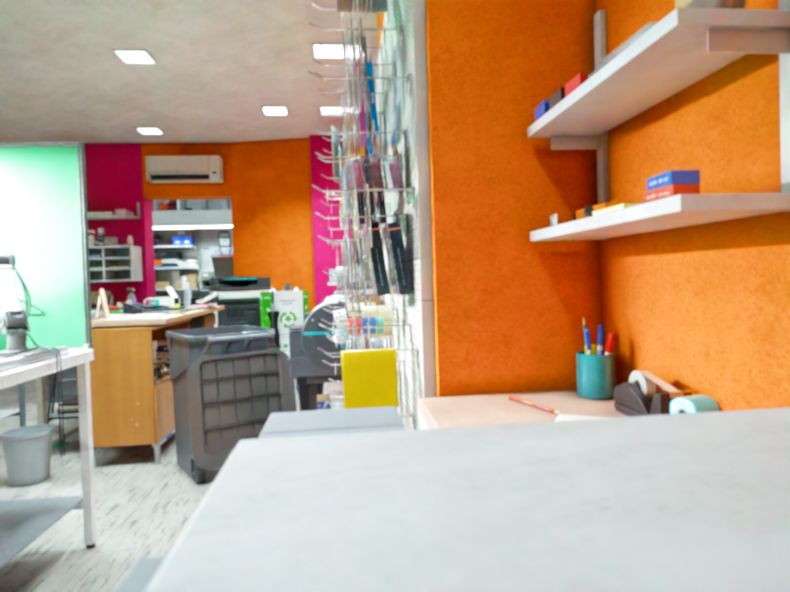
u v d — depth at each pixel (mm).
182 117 5609
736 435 379
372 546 237
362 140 1621
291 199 6595
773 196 709
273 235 6635
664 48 766
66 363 2174
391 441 389
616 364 1233
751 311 821
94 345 3470
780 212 761
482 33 1252
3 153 2407
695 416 431
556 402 1152
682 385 995
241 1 3327
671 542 233
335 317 2648
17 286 2423
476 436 395
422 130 1278
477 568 217
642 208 783
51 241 2432
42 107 5169
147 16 3478
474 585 205
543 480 307
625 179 1169
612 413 1049
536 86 1267
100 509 2856
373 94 1551
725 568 212
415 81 1274
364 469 333
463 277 1258
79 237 2443
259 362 3267
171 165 6403
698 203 699
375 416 570
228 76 4531
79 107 5201
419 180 1279
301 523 262
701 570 211
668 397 917
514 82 1262
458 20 1245
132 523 2677
